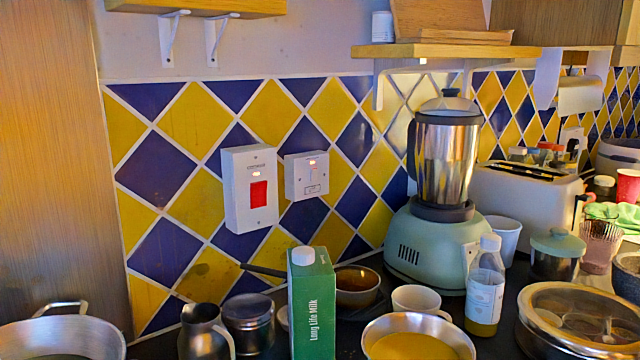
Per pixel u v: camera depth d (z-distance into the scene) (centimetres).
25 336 56.8
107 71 61.0
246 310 68.8
